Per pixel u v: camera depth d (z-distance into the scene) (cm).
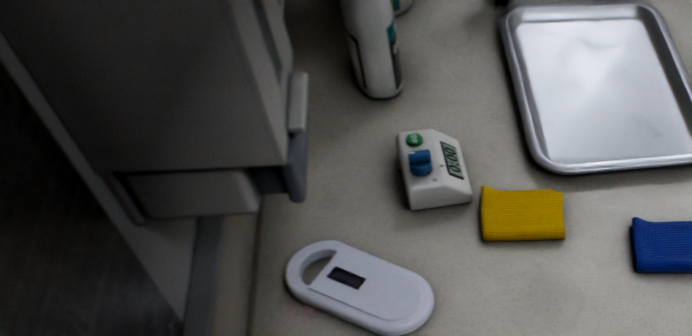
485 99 92.6
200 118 44.4
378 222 79.4
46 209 40.4
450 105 91.3
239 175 49.4
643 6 104.5
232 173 49.0
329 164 83.5
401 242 78.1
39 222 39.6
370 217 79.7
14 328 36.5
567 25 102.7
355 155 84.7
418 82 93.1
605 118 92.4
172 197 49.8
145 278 52.2
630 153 89.2
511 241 79.8
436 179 78.4
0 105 37.2
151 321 52.6
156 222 55.4
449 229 79.9
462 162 83.2
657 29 102.5
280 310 71.7
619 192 85.8
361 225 78.9
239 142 46.4
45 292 39.5
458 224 80.4
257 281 73.4
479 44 98.8
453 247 78.5
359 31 82.2
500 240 79.1
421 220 80.2
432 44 97.7
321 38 95.9
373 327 70.3
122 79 41.4
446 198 80.1
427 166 77.8
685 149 90.7
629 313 76.0
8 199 37.1
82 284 43.4
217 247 63.1
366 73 86.8
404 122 88.7
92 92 41.7
